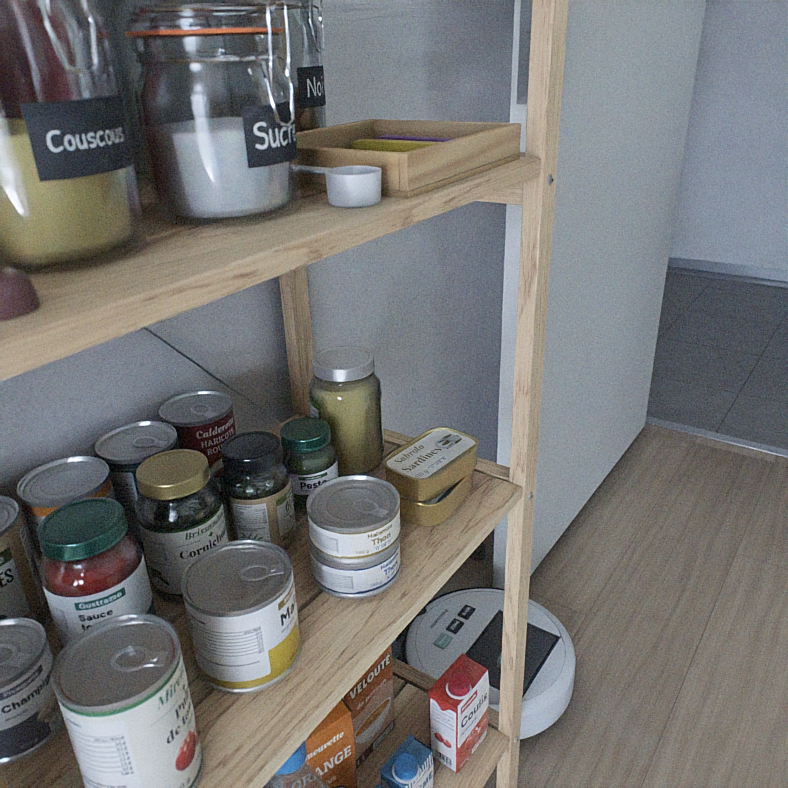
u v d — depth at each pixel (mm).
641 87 1340
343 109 952
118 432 723
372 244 1073
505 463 1273
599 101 1189
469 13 1147
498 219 1391
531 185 664
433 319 1273
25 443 689
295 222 450
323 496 668
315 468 747
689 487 1752
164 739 452
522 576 866
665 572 1483
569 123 1110
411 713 1015
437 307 1275
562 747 1130
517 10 970
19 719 505
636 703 1200
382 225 472
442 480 736
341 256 1018
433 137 675
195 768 488
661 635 1331
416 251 1177
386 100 1023
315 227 436
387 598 648
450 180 547
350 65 944
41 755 519
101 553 548
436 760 949
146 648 461
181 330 812
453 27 1119
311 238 417
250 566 571
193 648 603
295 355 935
